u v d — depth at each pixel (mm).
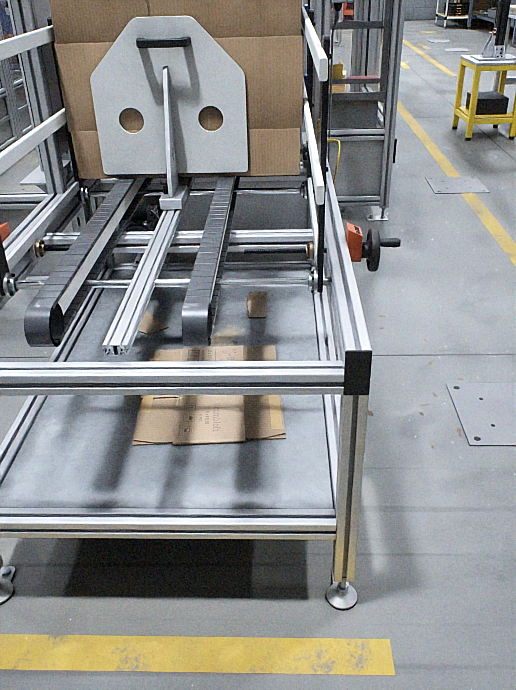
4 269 1246
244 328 1776
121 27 1460
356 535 1161
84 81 1522
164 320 1828
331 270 1228
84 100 1544
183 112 1542
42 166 1619
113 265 2138
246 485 1250
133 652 1188
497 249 2729
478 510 1466
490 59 4099
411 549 1376
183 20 1441
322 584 1306
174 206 1545
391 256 2697
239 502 1212
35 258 1405
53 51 1544
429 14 11654
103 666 1167
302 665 1158
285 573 1331
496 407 1786
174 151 1570
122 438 1383
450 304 2319
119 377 1002
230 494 1230
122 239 1495
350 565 1201
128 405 1484
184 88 1514
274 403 1463
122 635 1220
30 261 1457
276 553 1377
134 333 1072
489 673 1136
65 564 1367
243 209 2197
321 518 1162
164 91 1482
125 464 1311
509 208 3153
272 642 1198
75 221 2160
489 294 2377
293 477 1265
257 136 1573
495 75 5003
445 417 1760
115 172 1621
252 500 1215
